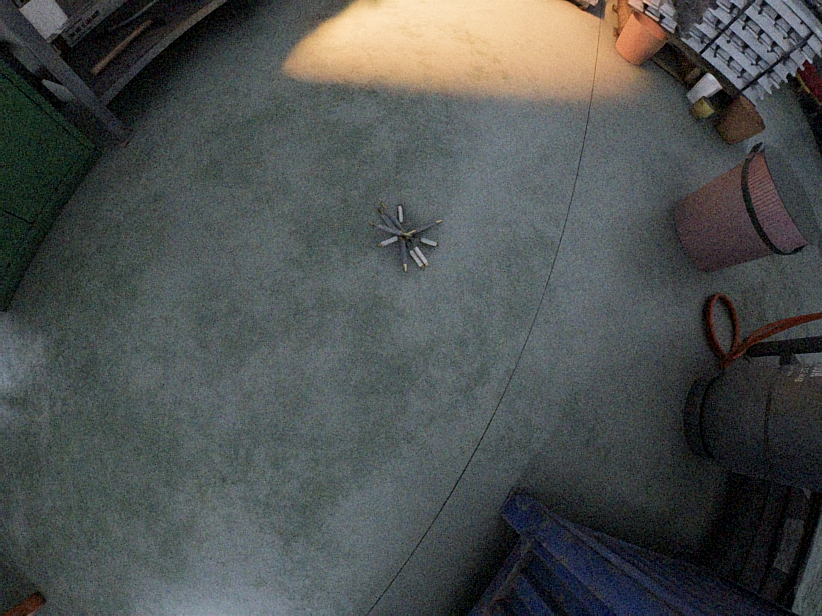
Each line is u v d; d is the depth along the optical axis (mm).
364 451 541
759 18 447
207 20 867
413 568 481
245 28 839
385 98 739
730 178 468
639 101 798
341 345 588
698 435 482
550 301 610
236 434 545
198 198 665
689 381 558
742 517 442
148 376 568
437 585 469
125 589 440
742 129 686
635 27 729
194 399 560
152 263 627
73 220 659
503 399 563
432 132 711
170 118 734
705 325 592
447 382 572
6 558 417
